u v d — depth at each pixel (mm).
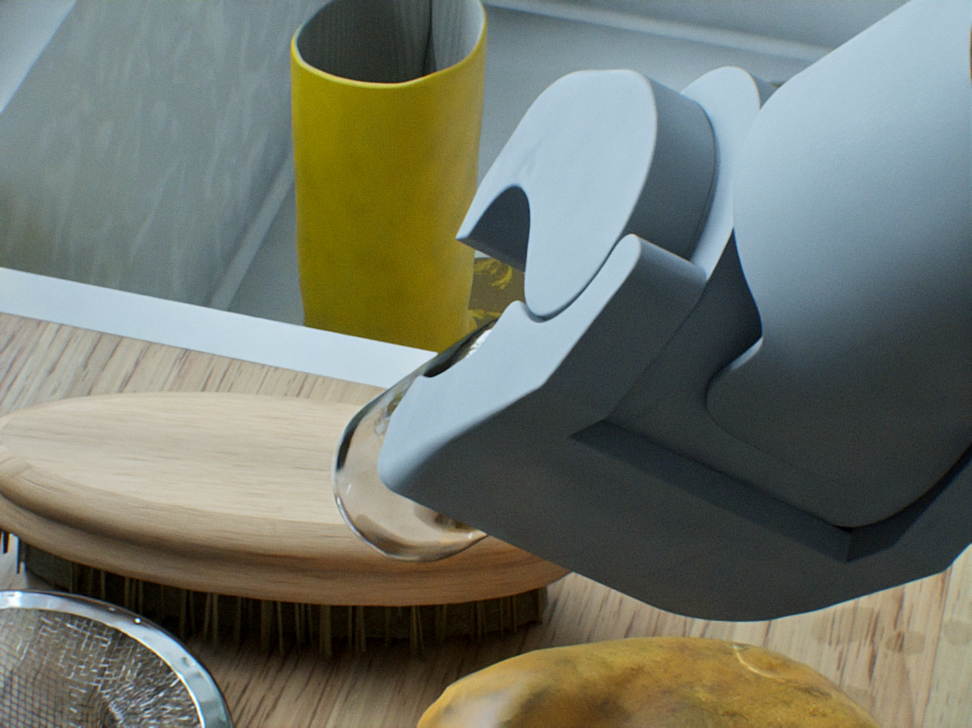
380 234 955
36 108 962
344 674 732
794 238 426
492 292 1182
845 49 431
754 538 491
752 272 437
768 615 524
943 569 482
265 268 1248
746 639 747
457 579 714
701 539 498
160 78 1092
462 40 990
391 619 733
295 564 709
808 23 1380
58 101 983
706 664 646
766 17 1384
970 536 477
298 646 733
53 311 853
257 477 718
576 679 633
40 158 976
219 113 1181
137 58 1060
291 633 742
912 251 404
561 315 461
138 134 1078
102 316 852
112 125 1046
